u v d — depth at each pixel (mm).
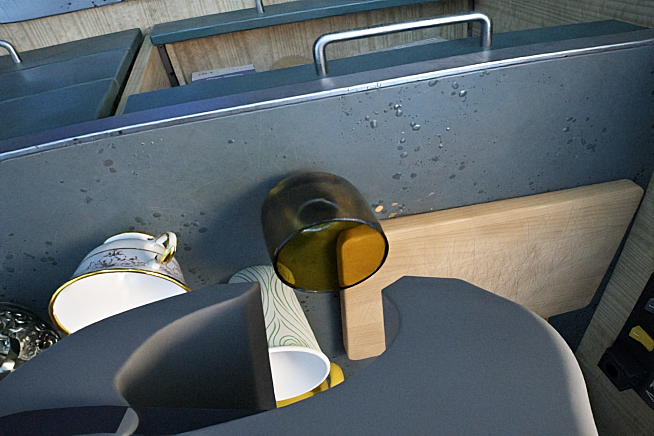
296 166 348
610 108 382
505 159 392
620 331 551
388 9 688
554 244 452
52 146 293
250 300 110
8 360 295
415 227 392
